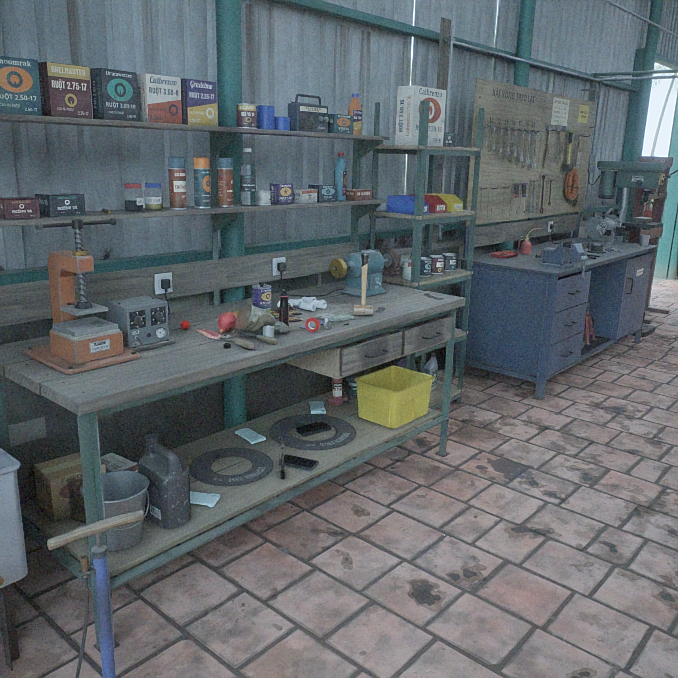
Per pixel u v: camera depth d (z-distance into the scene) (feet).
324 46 11.519
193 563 8.307
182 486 7.608
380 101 12.924
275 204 9.793
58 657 6.723
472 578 8.159
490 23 15.395
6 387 8.220
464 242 14.982
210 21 9.718
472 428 12.671
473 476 10.767
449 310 10.847
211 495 8.348
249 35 10.344
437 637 7.155
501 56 15.484
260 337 8.030
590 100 19.037
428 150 11.261
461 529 9.226
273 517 9.402
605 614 7.578
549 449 11.858
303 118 9.845
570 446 11.992
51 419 8.751
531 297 14.088
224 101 9.536
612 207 22.759
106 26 8.609
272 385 11.788
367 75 12.511
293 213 11.705
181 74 9.585
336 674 6.601
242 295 10.370
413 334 9.992
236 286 10.033
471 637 7.158
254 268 10.237
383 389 10.420
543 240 19.093
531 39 15.624
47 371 6.776
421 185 11.412
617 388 15.111
